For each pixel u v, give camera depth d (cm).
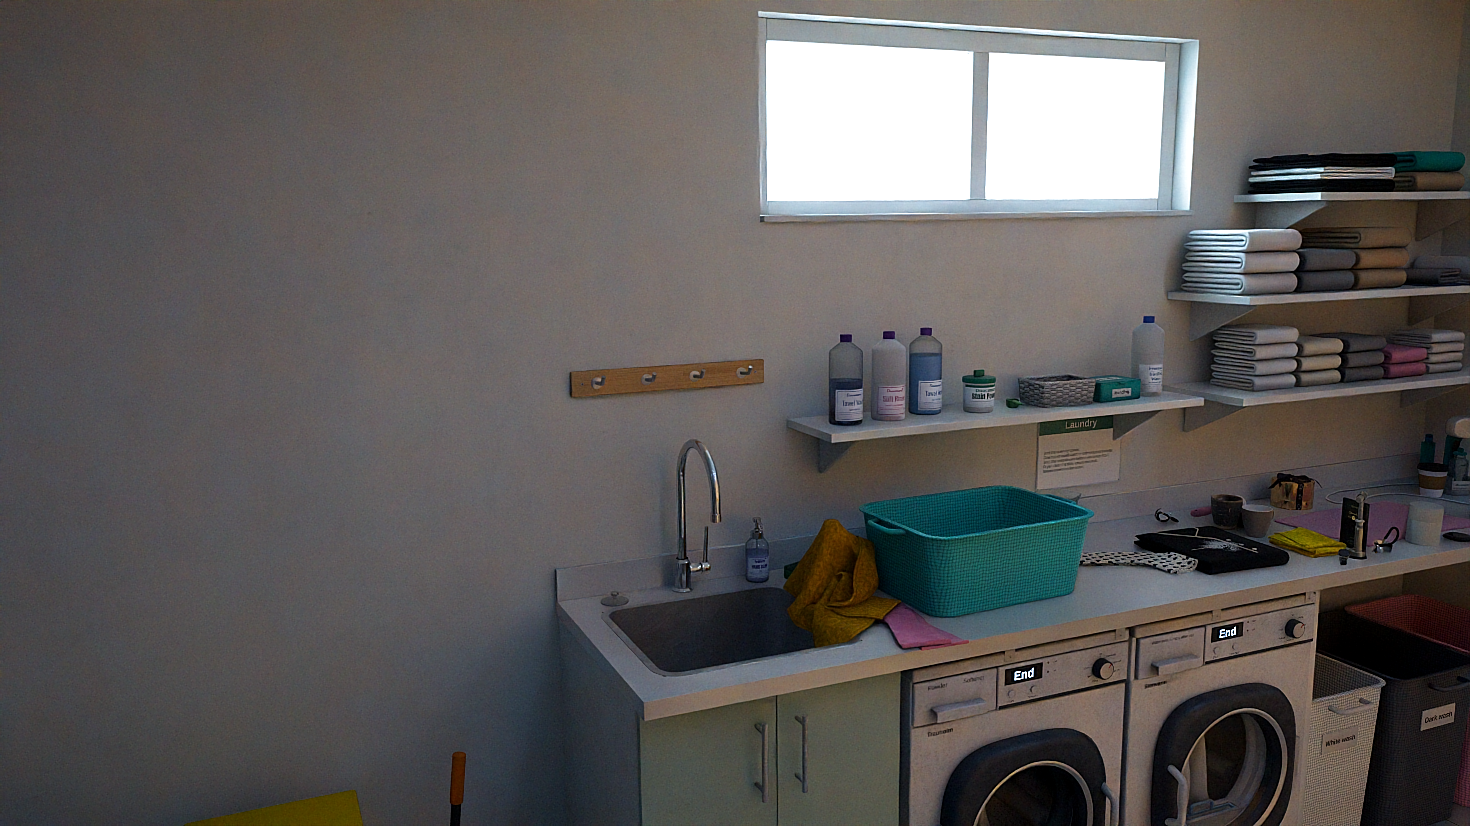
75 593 230.5
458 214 249.4
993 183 315.6
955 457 312.7
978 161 309.6
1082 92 322.9
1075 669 259.2
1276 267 313.9
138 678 237.7
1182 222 332.4
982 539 253.9
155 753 241.3
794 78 286.9
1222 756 310.5
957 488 314.5
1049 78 317.7
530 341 260.1
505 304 256.5
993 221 305.9
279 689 249.5
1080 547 268.3
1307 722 296.8
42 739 232.2
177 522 236.1
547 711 275.6
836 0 277.7
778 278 282.8
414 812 266.1
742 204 275.9
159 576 236.3
